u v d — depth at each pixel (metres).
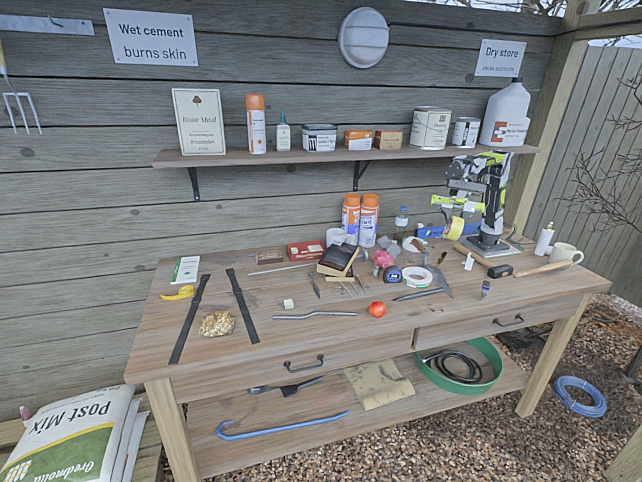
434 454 1.528
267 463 1.469
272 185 1.399
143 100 1.131
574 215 2.174
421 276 1.313
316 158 1.173
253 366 0.973
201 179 1.304
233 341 0.961
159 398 0.945
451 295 1.196
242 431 1.403
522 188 1.713
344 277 1.237
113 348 1.531
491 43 1.393
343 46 1.208
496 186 1.374
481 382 1.668
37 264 1.270
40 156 1.118
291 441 1.370
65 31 0.991
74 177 1.174
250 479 1.406
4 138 1.068
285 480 1.408
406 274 1.278
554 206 2.080
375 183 1.539
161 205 1.304
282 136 1.200
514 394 1.832
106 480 1.006
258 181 1.374
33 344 1.411
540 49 1.474
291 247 1.467
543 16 1.409
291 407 1.512
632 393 1.858
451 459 1.504
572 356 2.104
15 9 0.944
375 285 1.246
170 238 1.375
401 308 1.123
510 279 1.310
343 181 1.486
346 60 1.249
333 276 1.240
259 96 1.096
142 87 1.113
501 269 1.299
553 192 2.018
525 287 1.261
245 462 1.290
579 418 1.708
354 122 1.379
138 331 0.988
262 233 1.486
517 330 2.291
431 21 1.286
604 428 1.665
